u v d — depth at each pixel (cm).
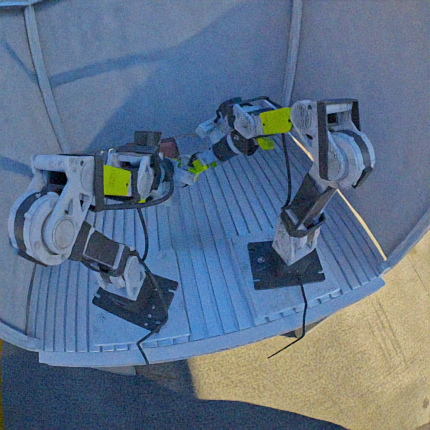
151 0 53.2
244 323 46.1
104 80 70.5
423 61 28.5
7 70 38.0
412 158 41.8
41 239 19.1
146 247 41.1
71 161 20.5
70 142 84.0
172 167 52.7
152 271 53.0
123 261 35.2
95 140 87.6
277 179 79.2
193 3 57.6
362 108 54.8
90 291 49.6
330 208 69.1
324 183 31.3
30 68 51.1
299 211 38.6
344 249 58.5
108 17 53.3
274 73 84.9
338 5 44.9
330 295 50.2
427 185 38.6
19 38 39.4
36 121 60.5
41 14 41.2
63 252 21.1
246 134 42.5
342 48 53.1
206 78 81.3
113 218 66.0
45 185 24.0
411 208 44.8
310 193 33.4
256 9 62.5
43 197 19.5
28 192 20.4
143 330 43.2
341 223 64.9
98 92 73.3
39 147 62.8
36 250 18.0
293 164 85.4
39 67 53.8
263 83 88.1
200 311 49.1
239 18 65.0
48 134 70.5
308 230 39.6
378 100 47.4
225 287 53.3
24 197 19.3
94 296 46.6
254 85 87.7
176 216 66.6
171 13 58.8
